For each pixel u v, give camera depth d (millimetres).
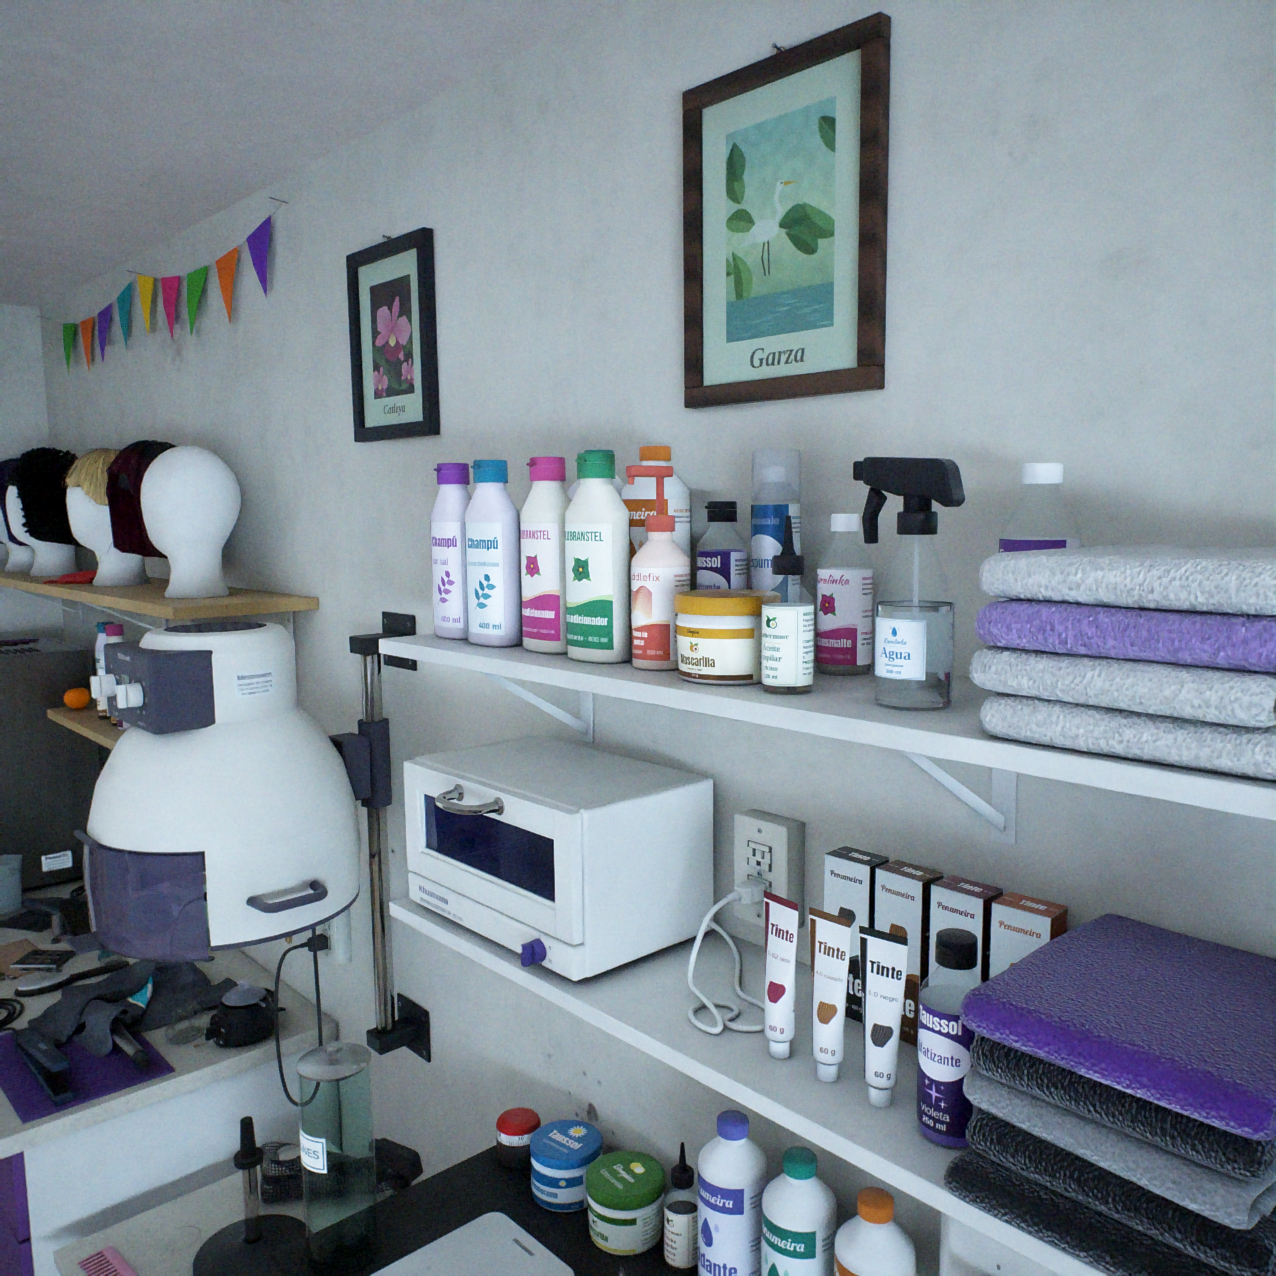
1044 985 771
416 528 1710
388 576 1789
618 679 1012
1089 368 899
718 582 1136
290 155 1813
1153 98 843
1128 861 913
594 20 1302
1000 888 961
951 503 820
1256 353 806
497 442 1528
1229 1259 649
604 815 1130
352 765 1704
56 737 2810
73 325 2872
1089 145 882
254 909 1453
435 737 1726
